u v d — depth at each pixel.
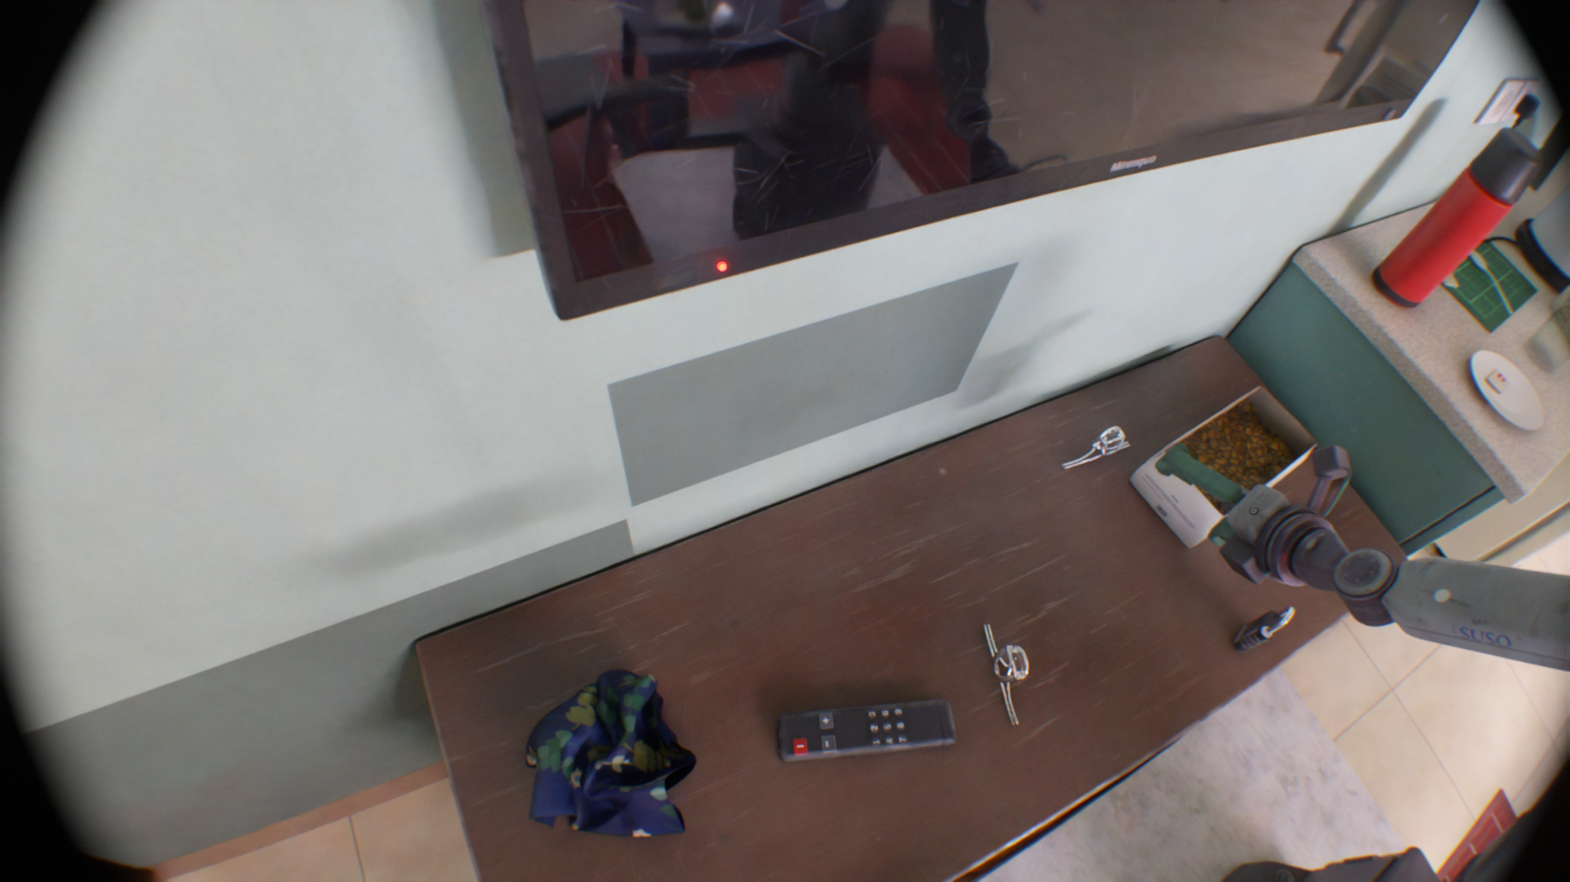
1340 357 0.952
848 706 0.731
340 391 0.422
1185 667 0.789
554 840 0.636
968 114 0.350
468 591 0.694
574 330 0.473
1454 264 0.824
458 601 0.701
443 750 0.667
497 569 0.685
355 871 1.092
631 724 0.650
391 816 1.145
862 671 0.752
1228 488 0.637
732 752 0.696
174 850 0.927
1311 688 1.436
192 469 0.410
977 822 0.683
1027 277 0.685
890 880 0.648
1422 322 0.890
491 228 0.381
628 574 0.782
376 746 0.926
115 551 0.428
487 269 0.402
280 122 0.284
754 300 0.531
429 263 0.380
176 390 0.362
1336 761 0.874
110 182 0.263
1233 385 1.028
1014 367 0.844
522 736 0.682
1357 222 0.984
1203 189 0.697
